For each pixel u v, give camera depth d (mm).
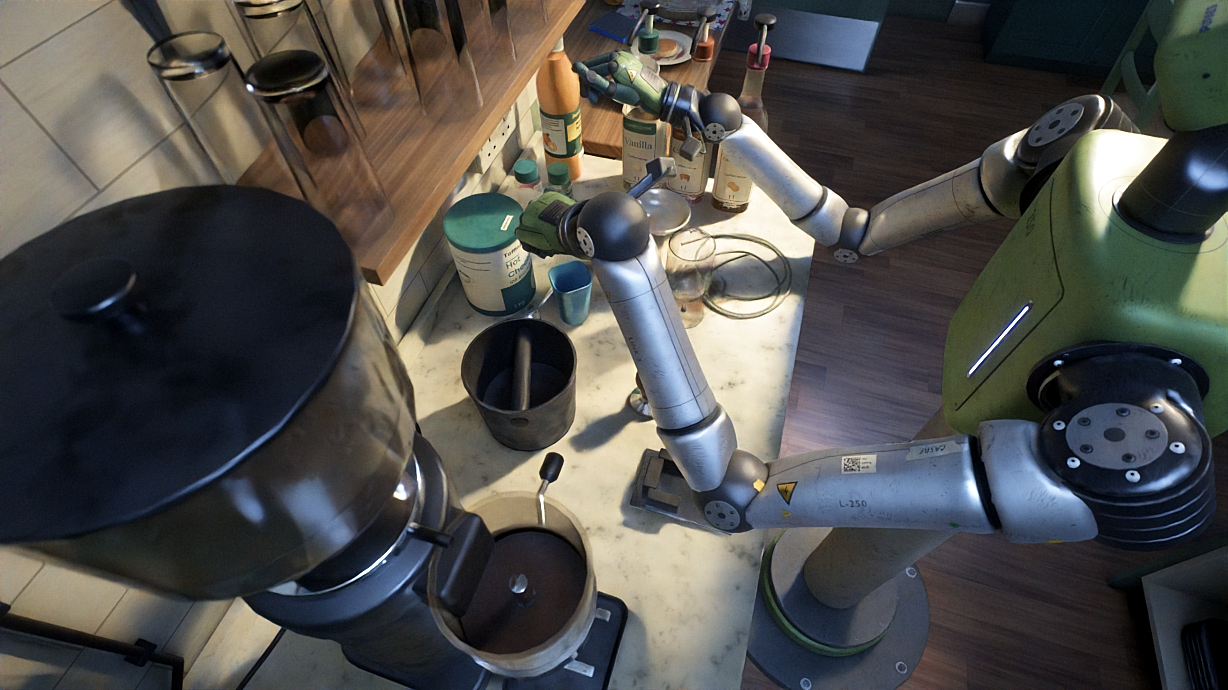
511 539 554
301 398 253
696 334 1005
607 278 590
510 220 926
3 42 393
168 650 653
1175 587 1483
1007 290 646
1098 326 503
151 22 477
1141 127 1889
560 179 1107
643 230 578
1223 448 1840
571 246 617
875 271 2288
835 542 1283
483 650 500
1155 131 2039
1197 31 393
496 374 919
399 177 587
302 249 302
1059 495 473
